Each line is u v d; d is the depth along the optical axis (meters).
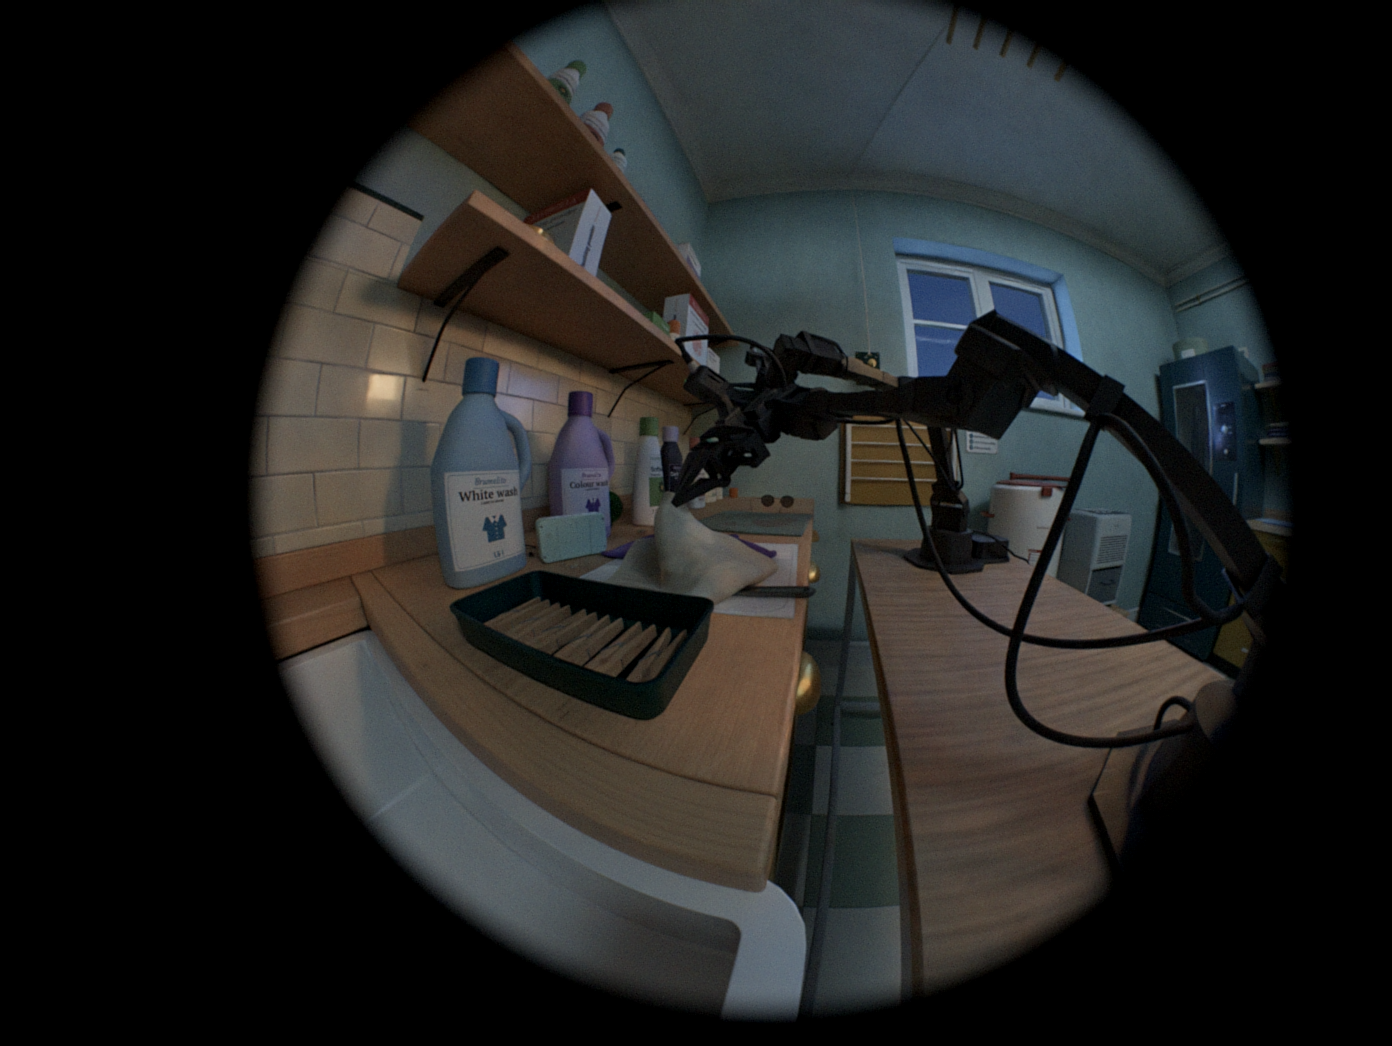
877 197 1.145
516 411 0.481
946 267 1.261
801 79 0.514
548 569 0.329
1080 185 0.557
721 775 0.096
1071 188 0.615
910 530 1.308
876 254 1.198
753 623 0.245
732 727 0.127
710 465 0.390
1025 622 0.115
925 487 1.263
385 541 0.211
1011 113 0.387
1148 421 0.078
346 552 0.143
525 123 0.147
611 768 0.089
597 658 0.154
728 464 0.365
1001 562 0.601
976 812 0.099
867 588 0.519
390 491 0.226
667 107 0.596
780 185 1.197
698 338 0.328
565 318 0.443
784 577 0.357
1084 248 0.904
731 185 1.208
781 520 0.748
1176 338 0.772
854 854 0.435
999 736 0.157
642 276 0.728
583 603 0.230
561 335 0.509
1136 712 0.104
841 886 0.340
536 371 0.518
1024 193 0.837
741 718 0.134
